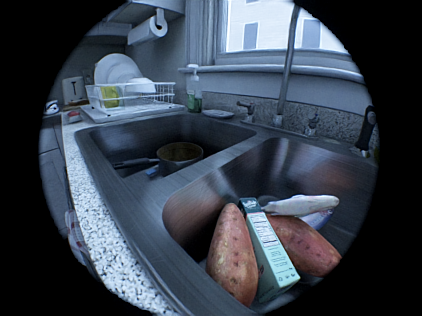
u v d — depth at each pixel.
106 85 0.465
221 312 0.080
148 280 0.099
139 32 0.678
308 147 0.370
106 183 0.197
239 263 0.205
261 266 0.220
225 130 0.540
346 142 0.394
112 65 0.708
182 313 0.077
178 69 0.784
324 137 0.430
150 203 0.170
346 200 0.329
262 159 0.402
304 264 0.221
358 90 0.349
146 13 0.649
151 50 0.986
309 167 0.379
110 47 1.188
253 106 0.502
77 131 0.395
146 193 0.185
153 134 0.578
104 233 0.132
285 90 0.417
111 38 1.011
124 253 0.117
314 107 0.449
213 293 0.092
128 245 0.122
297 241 0.238
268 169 0.442
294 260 0.235
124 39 1.087
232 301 0.087
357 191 0.307
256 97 0.576
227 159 0.276
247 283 0.188
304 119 0.480
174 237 0.203
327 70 0.370
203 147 0.644
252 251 0.227
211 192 0.256
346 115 0.392
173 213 0.195
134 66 0.803
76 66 1.042
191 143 0.642
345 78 0.351
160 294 0.091
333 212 0.341
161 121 0.588
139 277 0.100
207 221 0.274
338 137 0.424
